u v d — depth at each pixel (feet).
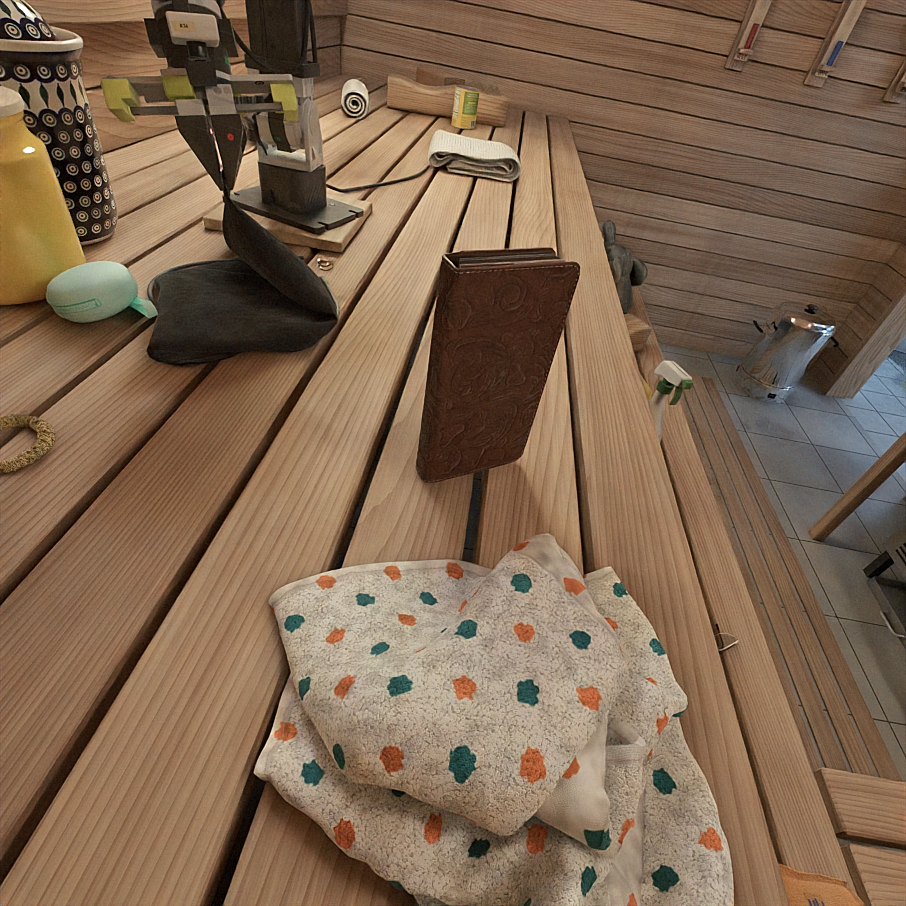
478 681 0.803
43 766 0.823
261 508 1.267
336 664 0.908
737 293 8.111
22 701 0.884
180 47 1.410
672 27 6.099
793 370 7.435
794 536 5.753
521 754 0.725
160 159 3.117
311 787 0.803
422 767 0.735
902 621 5.066
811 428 7.517
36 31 1.723
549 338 1.241
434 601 1.124
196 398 1.535
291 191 2.465
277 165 2.443
